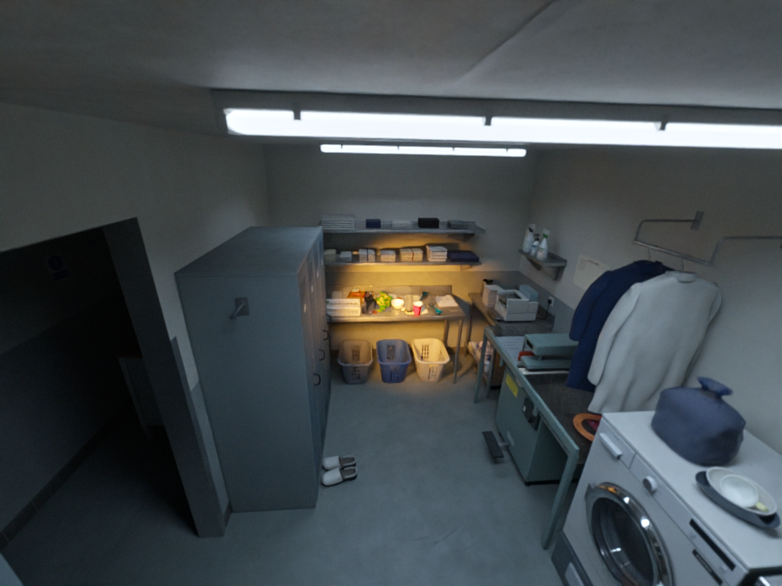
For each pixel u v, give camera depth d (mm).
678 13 273
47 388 2334
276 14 290
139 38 357
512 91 585
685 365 1693
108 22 315
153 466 2603
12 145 866
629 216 2232
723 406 1291
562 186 2968
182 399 1703
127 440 2834
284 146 3125
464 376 3770
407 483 2507
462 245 3642
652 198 2055
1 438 2033
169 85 593
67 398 2491
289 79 529
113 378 2954
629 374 1675
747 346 1558
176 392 1684
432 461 2695
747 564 1004
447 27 311
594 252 2571
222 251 1971
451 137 698
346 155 3198
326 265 3253
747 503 1144
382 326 3955
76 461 2563
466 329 4064
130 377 2584
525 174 3401
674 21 288
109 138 1202
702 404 1313
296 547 2081
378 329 3967
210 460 1968
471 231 3236
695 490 1228
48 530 2146
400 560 2024
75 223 1055
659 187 2006
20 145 886
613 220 2374
